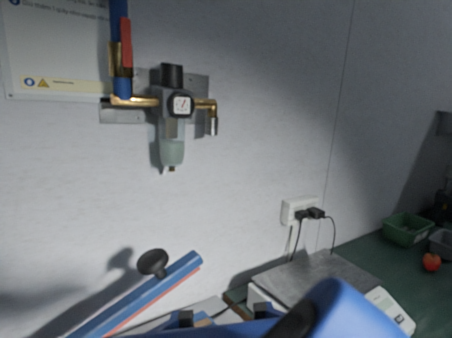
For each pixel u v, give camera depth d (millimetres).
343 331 99
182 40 633
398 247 1318
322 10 856
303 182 1016
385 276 1102
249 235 922
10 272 553
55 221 577
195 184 751
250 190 873
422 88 1366
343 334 99
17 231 543
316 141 999
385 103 1204
